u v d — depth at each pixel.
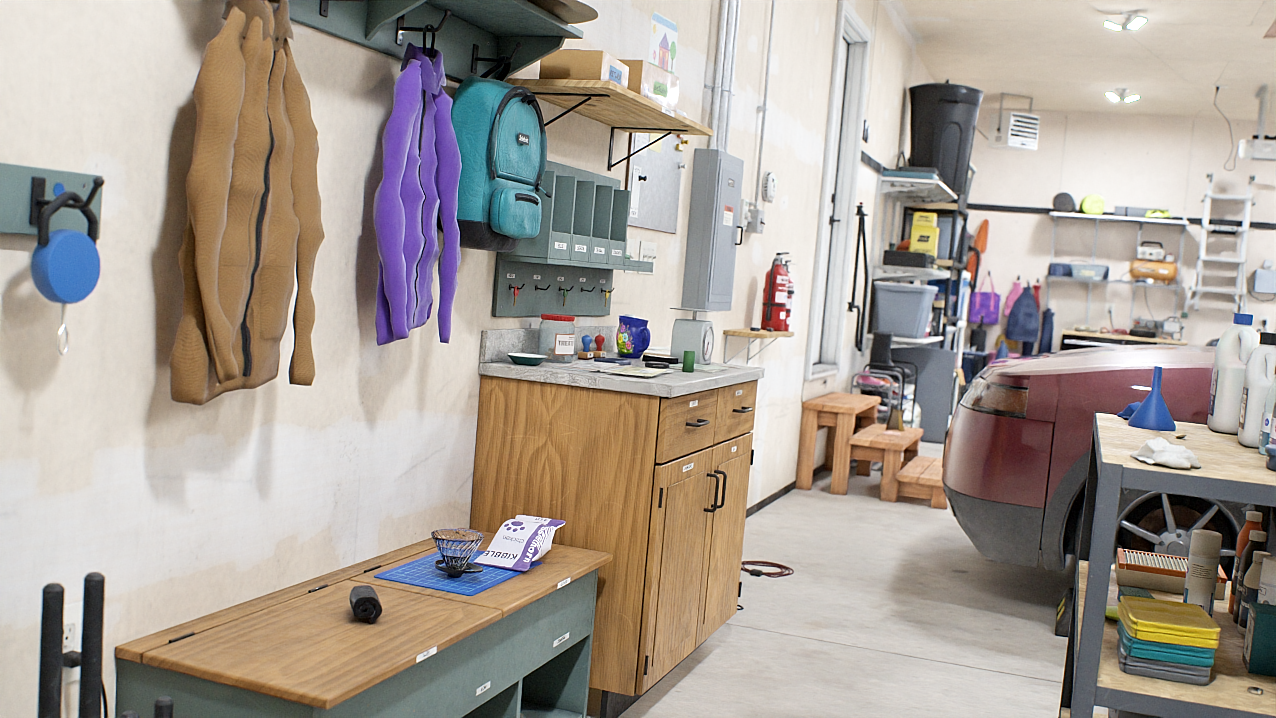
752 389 3.786
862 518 6.268
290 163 2.153
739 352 5.322
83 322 1.887
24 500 1.810
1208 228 11.681
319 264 2.464
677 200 4.496
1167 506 4.277
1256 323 11.781
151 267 2.015
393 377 2.778
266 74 2.038
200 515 2.196
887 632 4.192
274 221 2.134
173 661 1.976
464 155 2.793
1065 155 12.342
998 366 4.877
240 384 2.099
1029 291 12.245
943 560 5.418
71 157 1.828
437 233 2.898
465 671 2.381
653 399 3.016
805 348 6.909
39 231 1.682
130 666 2.017
